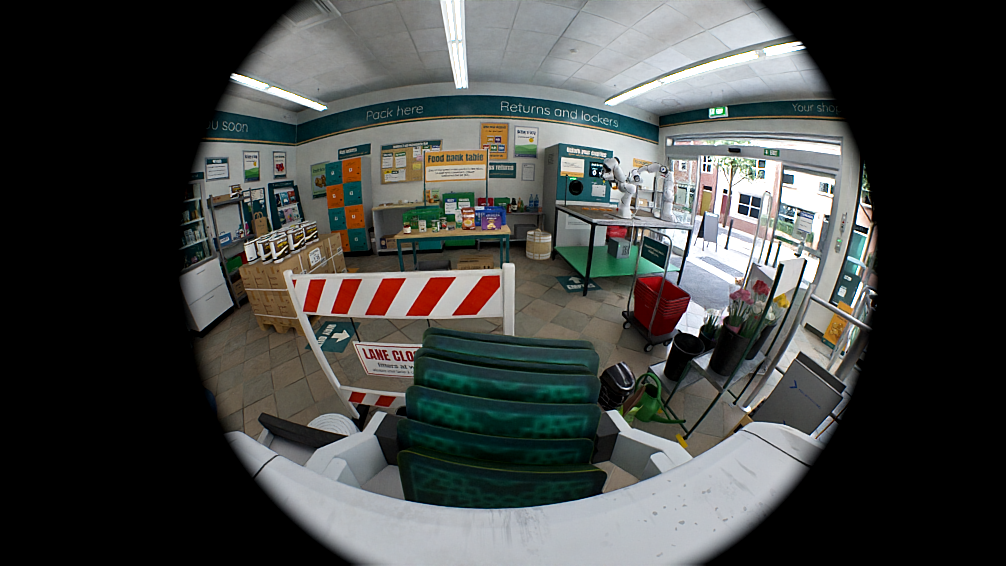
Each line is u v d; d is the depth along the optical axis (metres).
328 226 3.679
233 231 1.592
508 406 0.071
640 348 1.796
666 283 1.902
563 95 3.840
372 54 1.804
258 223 2.030
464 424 0.069
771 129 1.841
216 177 1.105
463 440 0.063
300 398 0.928
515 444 0.064
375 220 3.555
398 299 0.743
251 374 0.866
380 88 2.960
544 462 0.064
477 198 4.256
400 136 3.503
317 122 2.848
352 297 0.705
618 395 1.118
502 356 0.086
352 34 1.246
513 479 0.054
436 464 0.053
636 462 0.061
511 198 4.393
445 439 0.063
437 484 0.052
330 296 0.685
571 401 0.079
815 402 0.369
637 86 2.631
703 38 1.227
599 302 2.565
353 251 3.638
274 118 2.002
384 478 0.225
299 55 1.125
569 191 3.704
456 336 0.089
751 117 2.114
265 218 2.191
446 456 0.058
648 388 1.230
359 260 3.502
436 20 1.468
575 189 3.920
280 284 1.307
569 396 0.080
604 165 2.364
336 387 0.831
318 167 3.207
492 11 1.441
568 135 4.164
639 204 4.672
